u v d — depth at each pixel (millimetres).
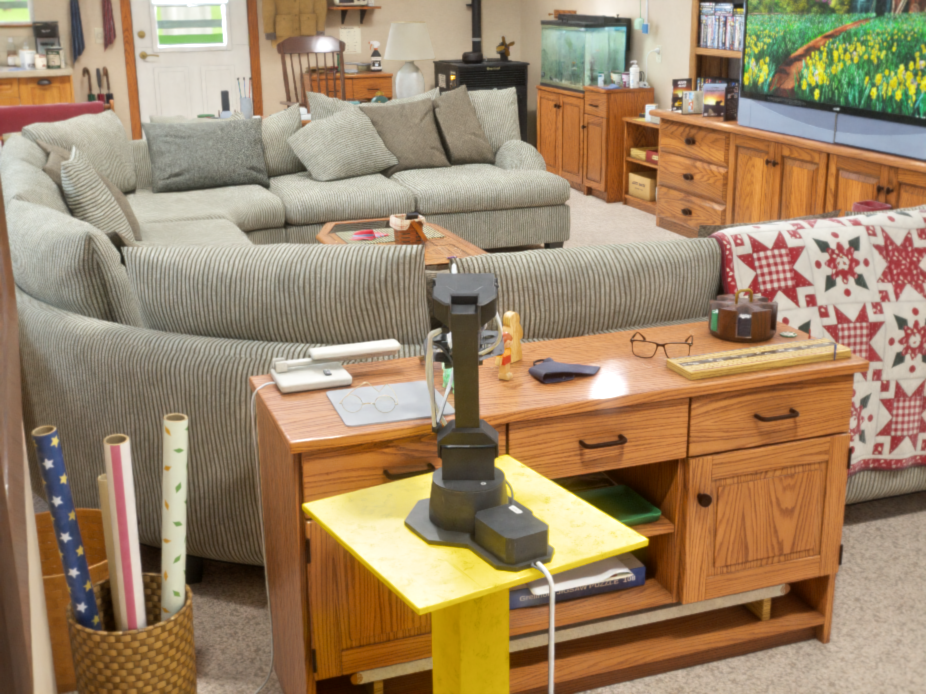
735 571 2677
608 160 8282
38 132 5552
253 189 6285
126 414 3029
